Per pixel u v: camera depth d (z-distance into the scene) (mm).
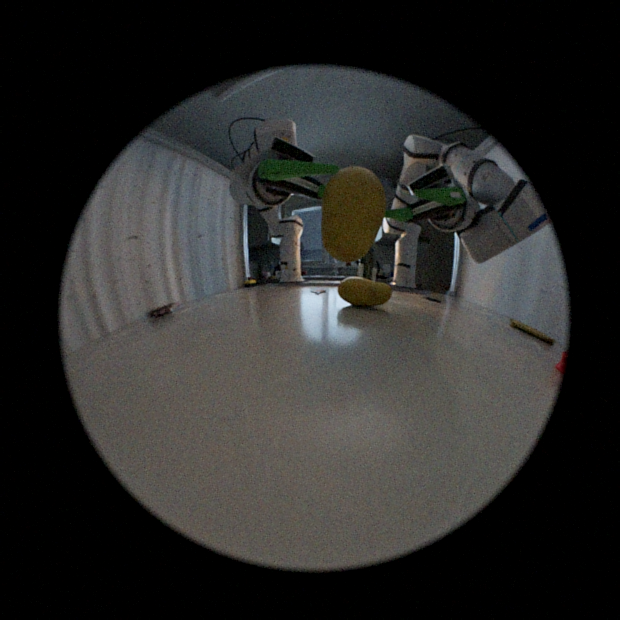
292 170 67
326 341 126
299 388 71
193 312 253
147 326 155
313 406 59
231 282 779
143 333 120
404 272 520
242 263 845
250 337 134
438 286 903
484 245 88
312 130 358
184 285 438
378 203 64
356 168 56
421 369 74
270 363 94
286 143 68
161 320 198
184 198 262
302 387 72
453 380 54
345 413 54
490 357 54
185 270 427
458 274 472
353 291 221
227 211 567
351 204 63
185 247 391
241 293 526
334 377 80
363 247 87
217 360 91
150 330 136
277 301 313
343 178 58
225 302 346
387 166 706
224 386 66
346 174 57
